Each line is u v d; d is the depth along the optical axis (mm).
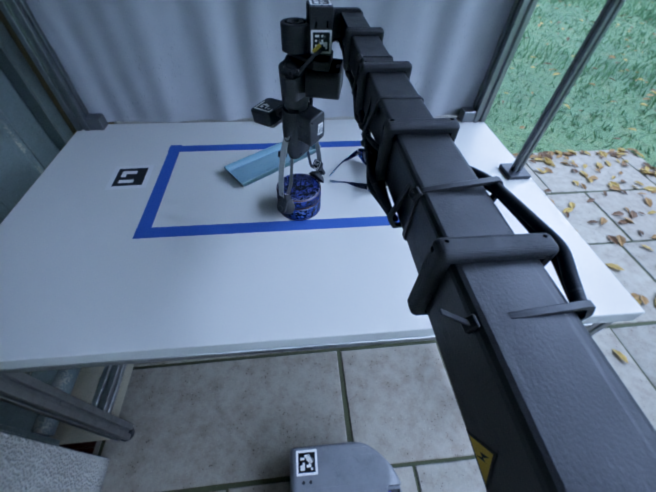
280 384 1176
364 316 554
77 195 743
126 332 523
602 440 98
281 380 1186
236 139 923
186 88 917
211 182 788
